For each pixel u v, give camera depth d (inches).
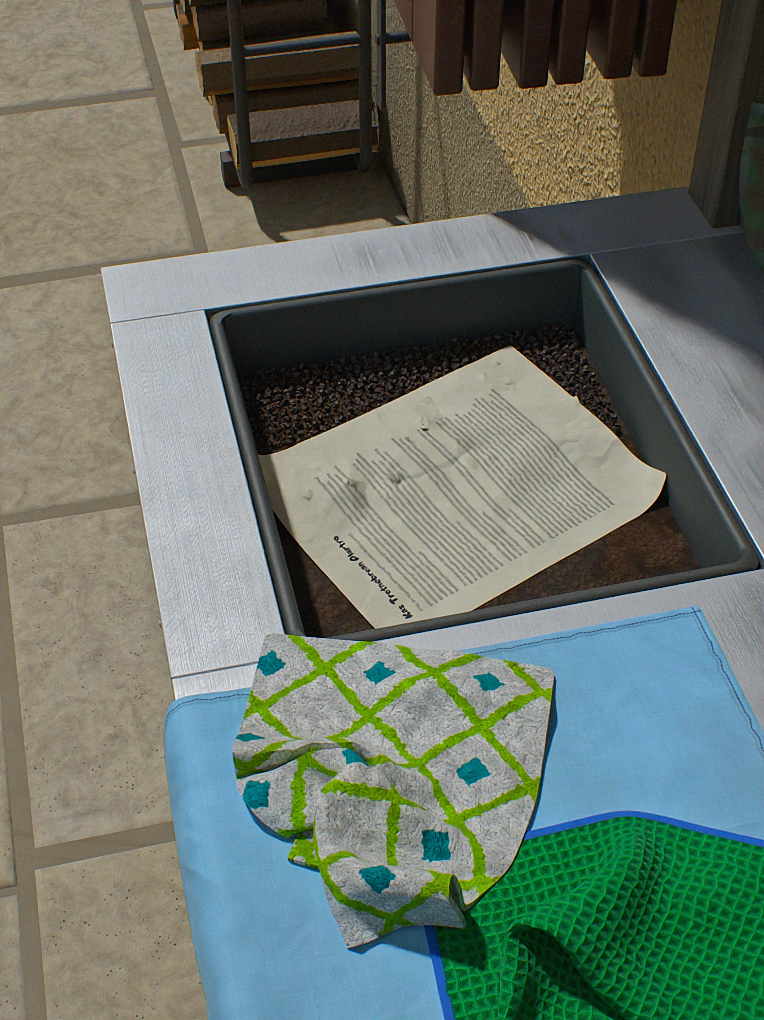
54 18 132.91
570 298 50.67
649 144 61.62
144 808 74.03
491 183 86.55
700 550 43.27
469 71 50.51
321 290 48.64
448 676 36.59
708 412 44.36
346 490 45.27
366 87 104.12
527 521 44.69
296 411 47.98
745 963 31.34
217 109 110.17
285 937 32.13
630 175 64.37
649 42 50.66
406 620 41.97
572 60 50.63
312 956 31.84
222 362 46.12
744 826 34.13
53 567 85.60
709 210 51.12
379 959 31.79
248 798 33.98
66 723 77.74
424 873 31.19
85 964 68.04
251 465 42.77
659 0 49.57
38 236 108.98
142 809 73.99
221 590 39.34
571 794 34.76
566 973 31.33
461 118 90.74
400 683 36.45
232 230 109.38
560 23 49.65
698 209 51.97
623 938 31.21
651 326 47.29
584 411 47.75
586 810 34.45
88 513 88.72
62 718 77.96
